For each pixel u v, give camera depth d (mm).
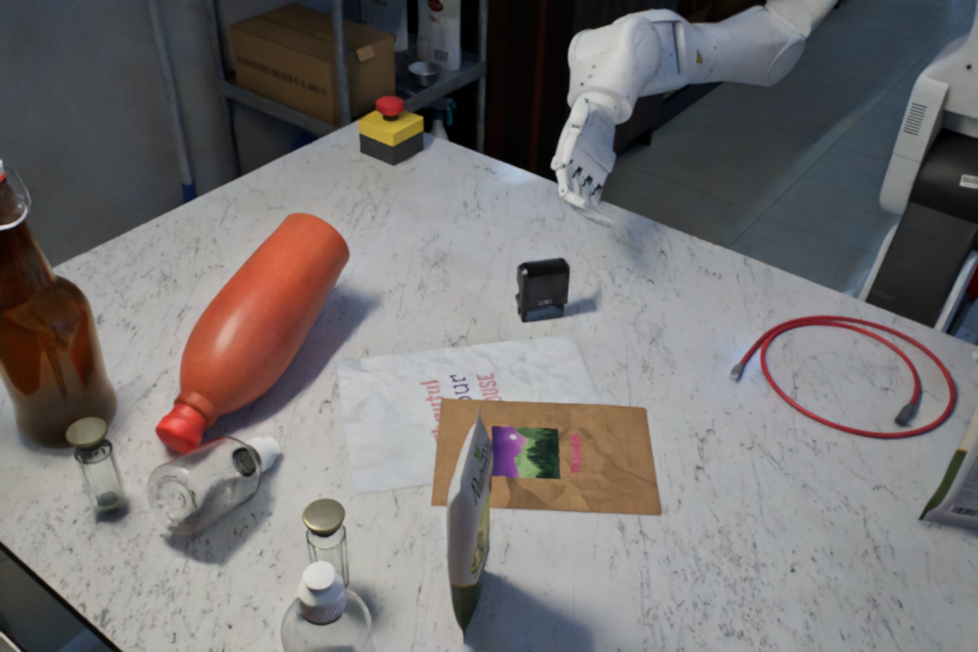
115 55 2099
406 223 1236
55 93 2019
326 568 641
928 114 1347
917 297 1442
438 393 974
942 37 4086
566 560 811
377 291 1114
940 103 1329
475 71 2403
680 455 915
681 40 1203
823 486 888
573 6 2407
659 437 934
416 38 2547
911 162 1398
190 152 2378
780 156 3163
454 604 724
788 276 1164
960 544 837
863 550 829
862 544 834
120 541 814
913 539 840
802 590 793
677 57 1214
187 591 775
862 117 3423
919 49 3967
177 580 784
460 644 744
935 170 1393
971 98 1312
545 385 988
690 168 3078
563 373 1004
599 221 1060
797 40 1368
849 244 2739
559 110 2596
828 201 2933
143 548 809
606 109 1118
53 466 880
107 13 2043
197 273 1133
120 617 754
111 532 821
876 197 2962
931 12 4335
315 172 1337
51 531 820
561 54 2498
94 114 2115
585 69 1136
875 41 4026
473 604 721
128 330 1043
